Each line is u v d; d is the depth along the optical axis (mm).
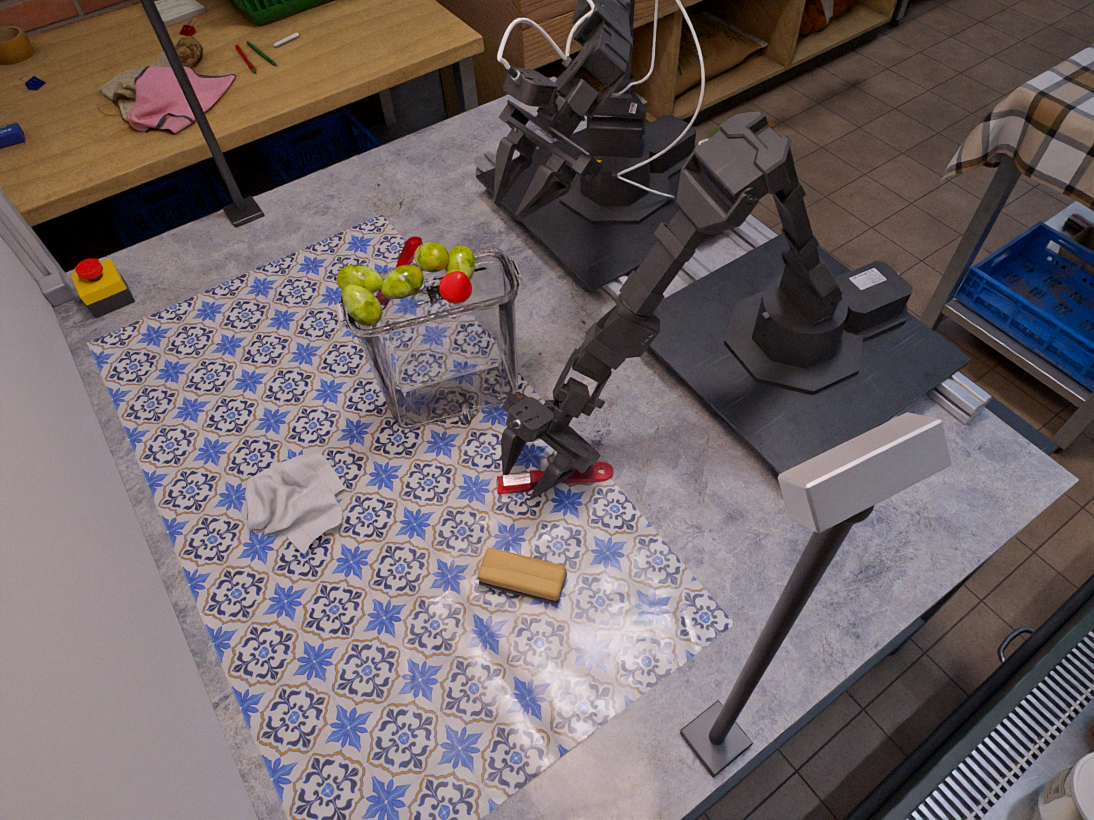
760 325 1148
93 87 1733
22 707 501
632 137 1317
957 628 1698
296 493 1077
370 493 1095
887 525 1049
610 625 973
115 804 550
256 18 1860
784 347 1126
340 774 875
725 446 1133
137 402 1206
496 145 1595
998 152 1678
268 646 966
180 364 1252
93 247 2229
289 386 1216
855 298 1171
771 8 2812
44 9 1874
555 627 973
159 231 2241
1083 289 2016
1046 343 1863
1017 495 1073
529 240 1416
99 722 600
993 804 1157
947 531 1042
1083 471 1932
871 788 1510
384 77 1748
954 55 3117
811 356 1125
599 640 961
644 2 2247
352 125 2349
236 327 1298
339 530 1062
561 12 2094
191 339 1284
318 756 887
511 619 979
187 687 869
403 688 931
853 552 1026
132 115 1596
